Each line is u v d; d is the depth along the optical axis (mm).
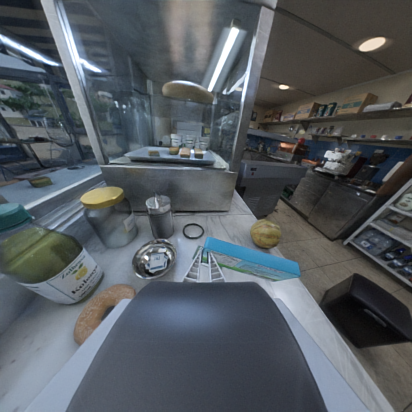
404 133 1283
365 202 1275
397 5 730
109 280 223
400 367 633
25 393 110
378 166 1502
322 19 919
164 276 248
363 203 1292
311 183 1957
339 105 1945
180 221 417
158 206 278
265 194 1628
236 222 450
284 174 1373
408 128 1253
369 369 622
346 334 740
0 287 141
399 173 1064
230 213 498
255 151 3946
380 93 1460
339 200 1540
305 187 2071
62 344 144
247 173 1153
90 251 269
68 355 137
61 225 239
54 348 139
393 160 1369
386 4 738
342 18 881
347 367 154
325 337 183
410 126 1239
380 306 625
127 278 232
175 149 501
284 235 1671
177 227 389
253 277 269
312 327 194
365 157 1557
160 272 247
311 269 1216
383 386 569
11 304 151
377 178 1513
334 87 1893
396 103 1226
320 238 1688
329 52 1234
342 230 1506
